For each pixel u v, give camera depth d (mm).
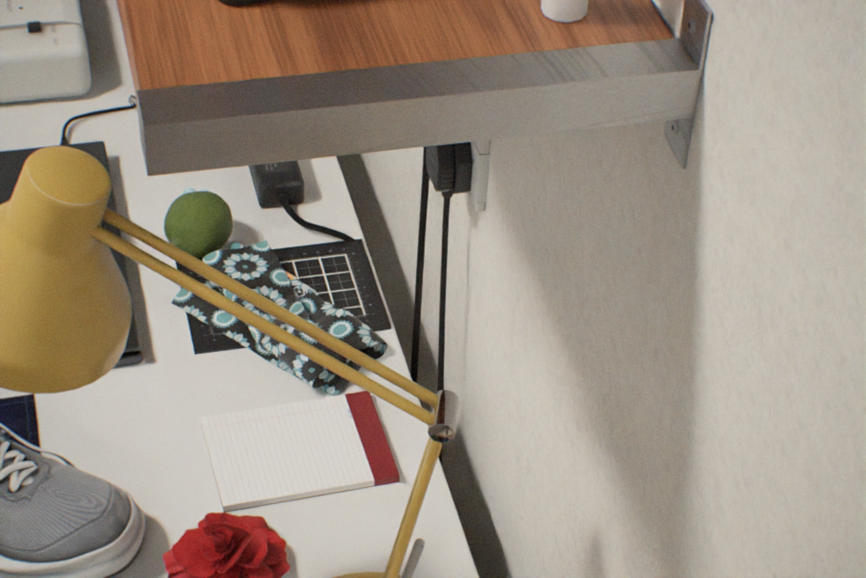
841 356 796
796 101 809
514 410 1399
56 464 1387
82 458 1470
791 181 826
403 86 891
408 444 1498
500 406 1443
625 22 949
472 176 1400
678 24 943
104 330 1084
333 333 1573
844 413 801
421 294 1598
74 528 1337
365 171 1913
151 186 1755
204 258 1638
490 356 1455
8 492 1352
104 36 1958
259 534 1374
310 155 891
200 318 1602
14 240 1044
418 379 1768
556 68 910
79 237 1042
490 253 1412
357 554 1403
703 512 1000
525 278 1316
